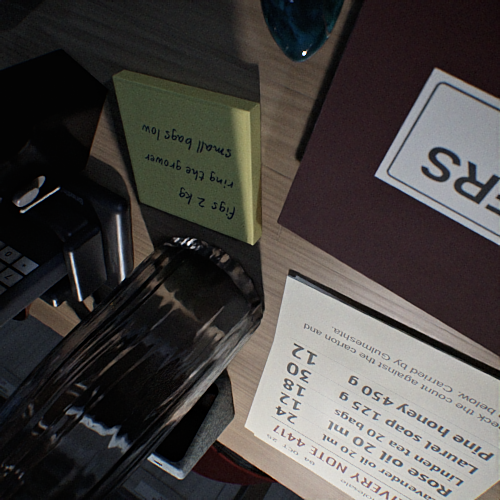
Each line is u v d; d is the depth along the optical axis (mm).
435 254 192
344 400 314
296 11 172
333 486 406
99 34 236
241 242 276
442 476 309
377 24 151
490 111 149
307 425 360
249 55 200
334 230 211
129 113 245
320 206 207
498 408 246
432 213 181
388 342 259
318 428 354
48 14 246
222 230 263
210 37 205
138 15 217
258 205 246
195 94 219
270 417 384
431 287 203
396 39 151
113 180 304
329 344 286
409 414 287
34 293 308
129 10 218
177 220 294
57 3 238
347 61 163
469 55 143
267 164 231
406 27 147
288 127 212
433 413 275
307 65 189
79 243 304
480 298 193
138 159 263
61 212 318
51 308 497
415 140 167
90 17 232
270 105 210
